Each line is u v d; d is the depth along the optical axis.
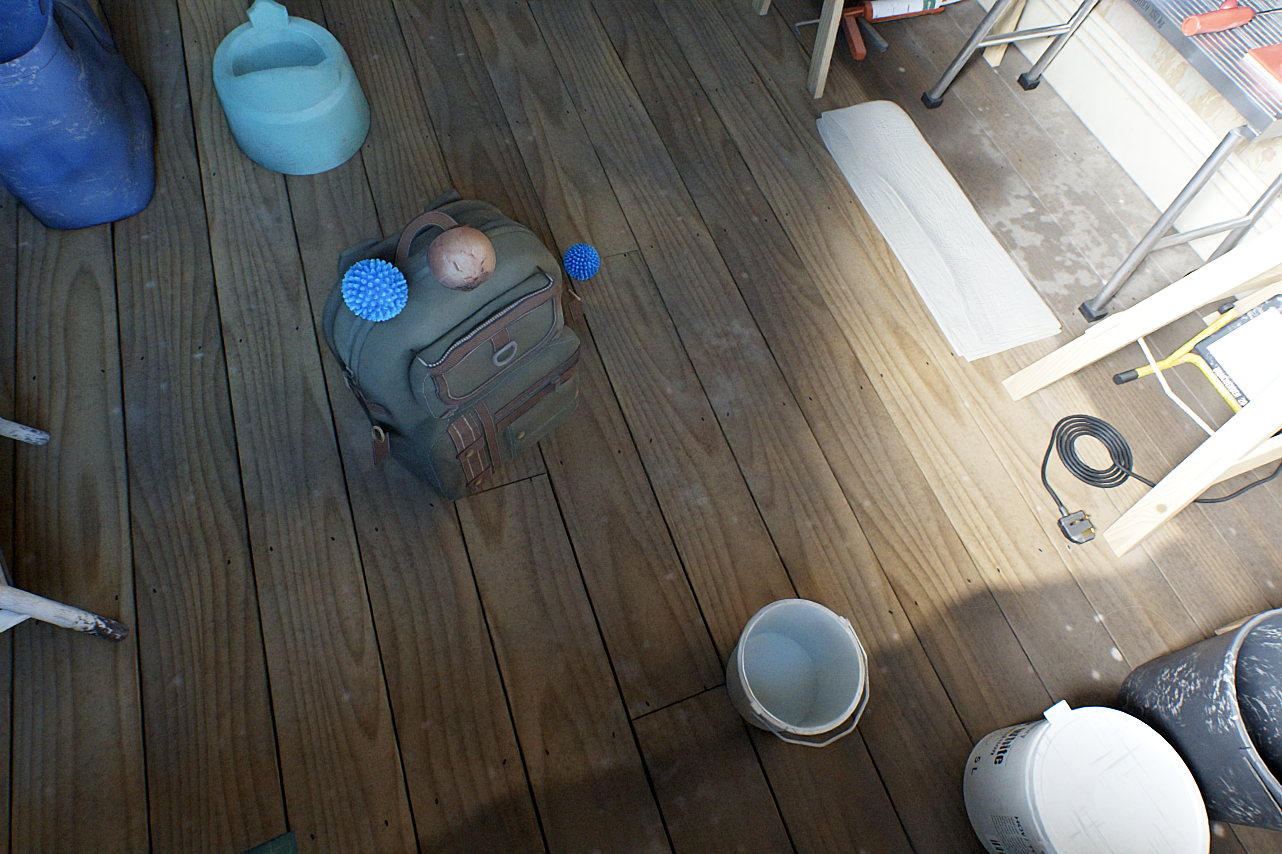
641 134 1.594
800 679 1.078
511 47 1.684
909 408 1.329
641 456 1.228
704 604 1.120
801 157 1.612
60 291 1.260
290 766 0.961
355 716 0.997
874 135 1.639
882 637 1.124
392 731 0.993
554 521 1.158
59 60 1.118
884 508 1.228
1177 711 0.974
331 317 0.895
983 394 1.361
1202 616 1.196
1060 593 1.189
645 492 1.197
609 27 1.756
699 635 1.097
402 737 0.991
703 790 0.998
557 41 1.712
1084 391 1.388
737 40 1.786
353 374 0.889
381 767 0.971
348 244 1.371
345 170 1.457
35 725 0.953
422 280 0.850
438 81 1.606
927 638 1.131
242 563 1.077
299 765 0.962
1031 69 1.776
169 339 1.238
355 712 0.999
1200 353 1.313
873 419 1.310
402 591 1.082
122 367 1.206
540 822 0.980
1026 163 1.681
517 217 1.446
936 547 1.205
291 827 0.930
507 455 1.141
